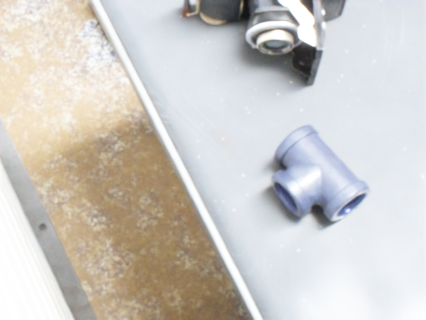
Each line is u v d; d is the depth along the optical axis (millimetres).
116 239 1299
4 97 1443
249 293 722
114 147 1362
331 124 747
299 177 696
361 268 694
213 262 1253
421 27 766
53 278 1252
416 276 682
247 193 739
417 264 686
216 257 1255
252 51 793
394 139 730
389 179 717
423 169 714
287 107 763
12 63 1467
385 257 693
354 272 694
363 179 722
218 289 1235
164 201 1307
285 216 724
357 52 770
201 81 792
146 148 1349
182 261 1263
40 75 1445
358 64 765
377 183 718
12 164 1387
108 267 1284
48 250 1314
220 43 803
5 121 1424
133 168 1340
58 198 1347
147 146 1350
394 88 749
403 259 690
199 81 792
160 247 1279
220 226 744
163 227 1291
